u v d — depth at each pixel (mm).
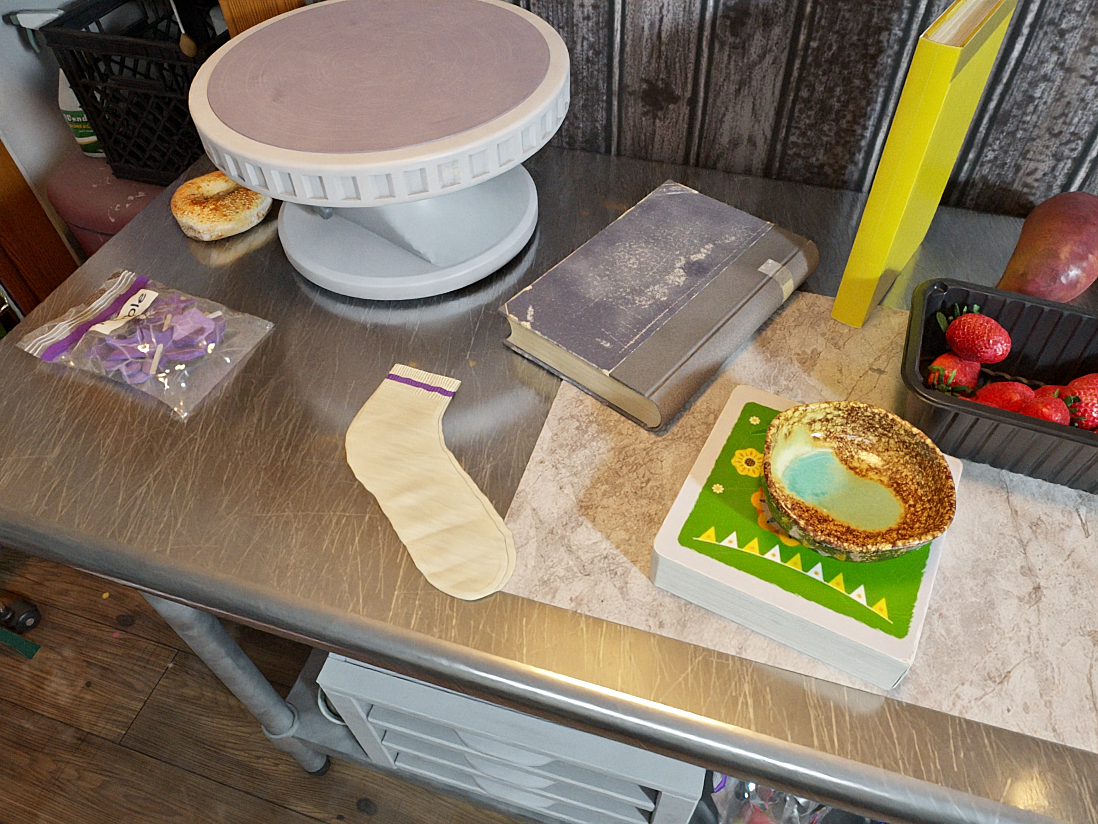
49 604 1490
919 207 619
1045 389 560
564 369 617
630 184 803
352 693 846
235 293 707
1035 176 741
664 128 823
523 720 818
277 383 631
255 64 652
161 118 1280
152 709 1352
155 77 1772
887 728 441
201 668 1399
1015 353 588
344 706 895
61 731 1330
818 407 492
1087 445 478
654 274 647
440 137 565
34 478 574
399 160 550
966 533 521
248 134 576
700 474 511
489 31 680
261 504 554
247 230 769
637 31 755
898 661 426
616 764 786
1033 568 502
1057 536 517
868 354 633
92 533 541
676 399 568
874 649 430
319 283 697
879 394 604
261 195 768
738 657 471
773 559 468
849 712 447
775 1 696
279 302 697
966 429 526
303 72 639
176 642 1433
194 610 827
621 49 774
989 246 723
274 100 609
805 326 656
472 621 491
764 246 668
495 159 583
